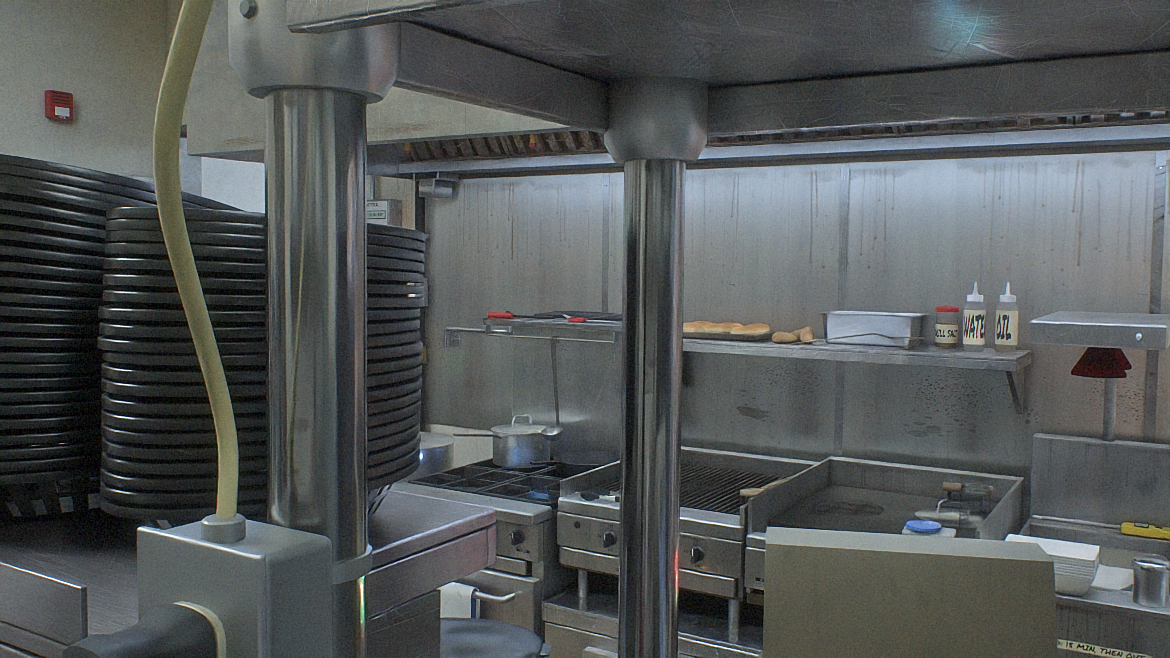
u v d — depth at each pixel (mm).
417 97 2815
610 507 2943
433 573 679
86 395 672
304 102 390
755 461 3435
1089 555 2346
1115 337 2351
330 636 385
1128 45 524
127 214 568
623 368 667
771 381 3545
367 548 425
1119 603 2228
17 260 658
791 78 631
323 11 362
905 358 3010
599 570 2964
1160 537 2749
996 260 3139
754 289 3563
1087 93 548
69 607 466
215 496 572
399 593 650
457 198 4239
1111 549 2792
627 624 669
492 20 487
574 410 3768
